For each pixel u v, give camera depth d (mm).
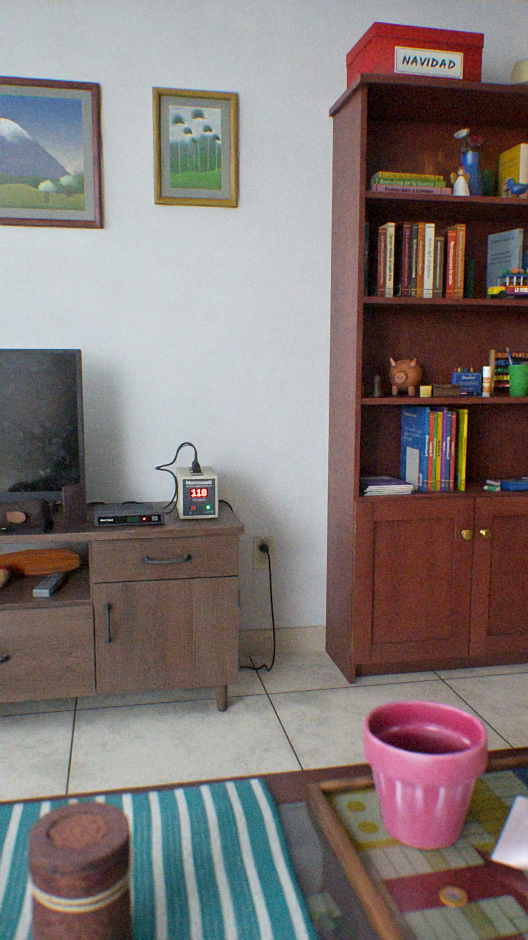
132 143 2316
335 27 2385
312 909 905
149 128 2320
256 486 2538
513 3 2484
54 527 2044
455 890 789
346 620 2399
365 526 2298
